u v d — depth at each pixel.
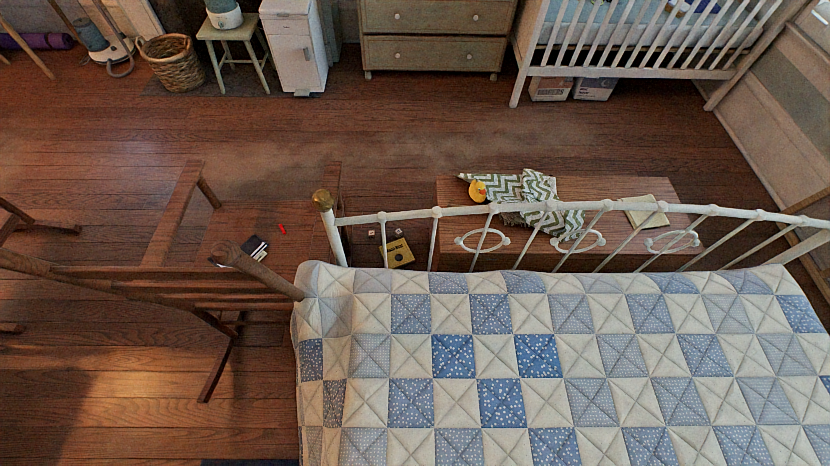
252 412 1.433
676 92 2.590
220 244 0.578
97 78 2.563
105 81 2.546
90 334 1.586
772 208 2.034
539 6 1.923
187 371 1.512
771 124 2.098
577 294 1.021
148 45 2.361
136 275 0.739
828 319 1.683
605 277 1.083
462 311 0.990
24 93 2.464
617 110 2.470
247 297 1.024
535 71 2.239
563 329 0.973
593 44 2.099
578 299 1.012
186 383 1.486
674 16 1.965
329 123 2.347
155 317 1.634
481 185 1.387
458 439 0.833
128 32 2.790
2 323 1.555
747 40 2.076
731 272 1.110
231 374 1.508
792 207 1.907
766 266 1.107
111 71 2.610
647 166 2.192
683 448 0.830
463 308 0.994
